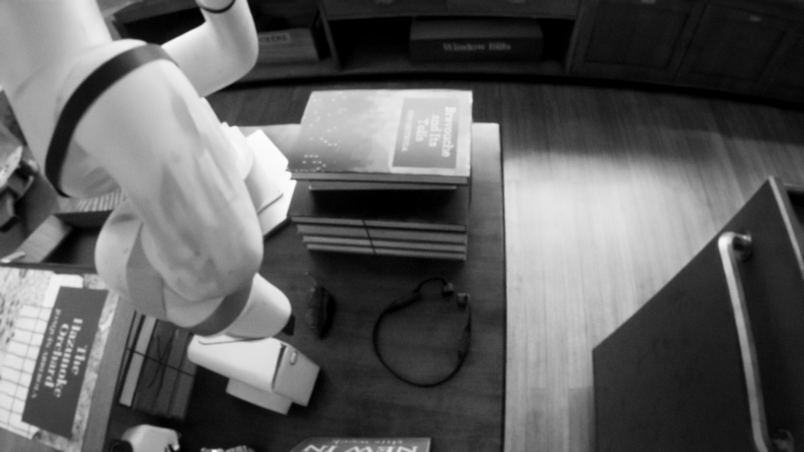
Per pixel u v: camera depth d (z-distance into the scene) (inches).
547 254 55.10
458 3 58.65
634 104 67.85
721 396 18.93
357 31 78.49
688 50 59.13
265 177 25.27
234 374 15.64
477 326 21.00
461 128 19.76
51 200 28.55
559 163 62.49
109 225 9.39
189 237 8.47
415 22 69.89
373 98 21.34
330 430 18.90
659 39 58.88
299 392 17.87
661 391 26.32
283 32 69.01
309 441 17.83
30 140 7.70
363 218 20.32
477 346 20.48
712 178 58.84
